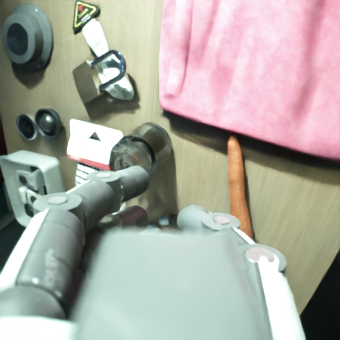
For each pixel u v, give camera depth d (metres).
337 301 1.518
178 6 0.281
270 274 0.094
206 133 0.363
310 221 0.366
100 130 0.403
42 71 0.409
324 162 0.324
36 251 0.066
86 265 0.105
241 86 0.299
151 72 0.351
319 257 0.385
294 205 0.364
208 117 0.329
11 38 0.372
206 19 0.280
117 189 0.126
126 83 0.360
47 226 0.077
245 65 0.289
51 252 0.067
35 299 0.051
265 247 0.113
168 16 0.291
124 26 0.335
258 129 0.314
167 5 0.286
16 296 0.051
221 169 0.379
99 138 0.428
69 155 0.432
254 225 0.400
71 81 0.399
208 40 0.290
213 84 0.312
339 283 1.457
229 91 0.309
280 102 0.294
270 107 0.300
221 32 0.282
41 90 0.426
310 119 0.290
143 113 0.382
